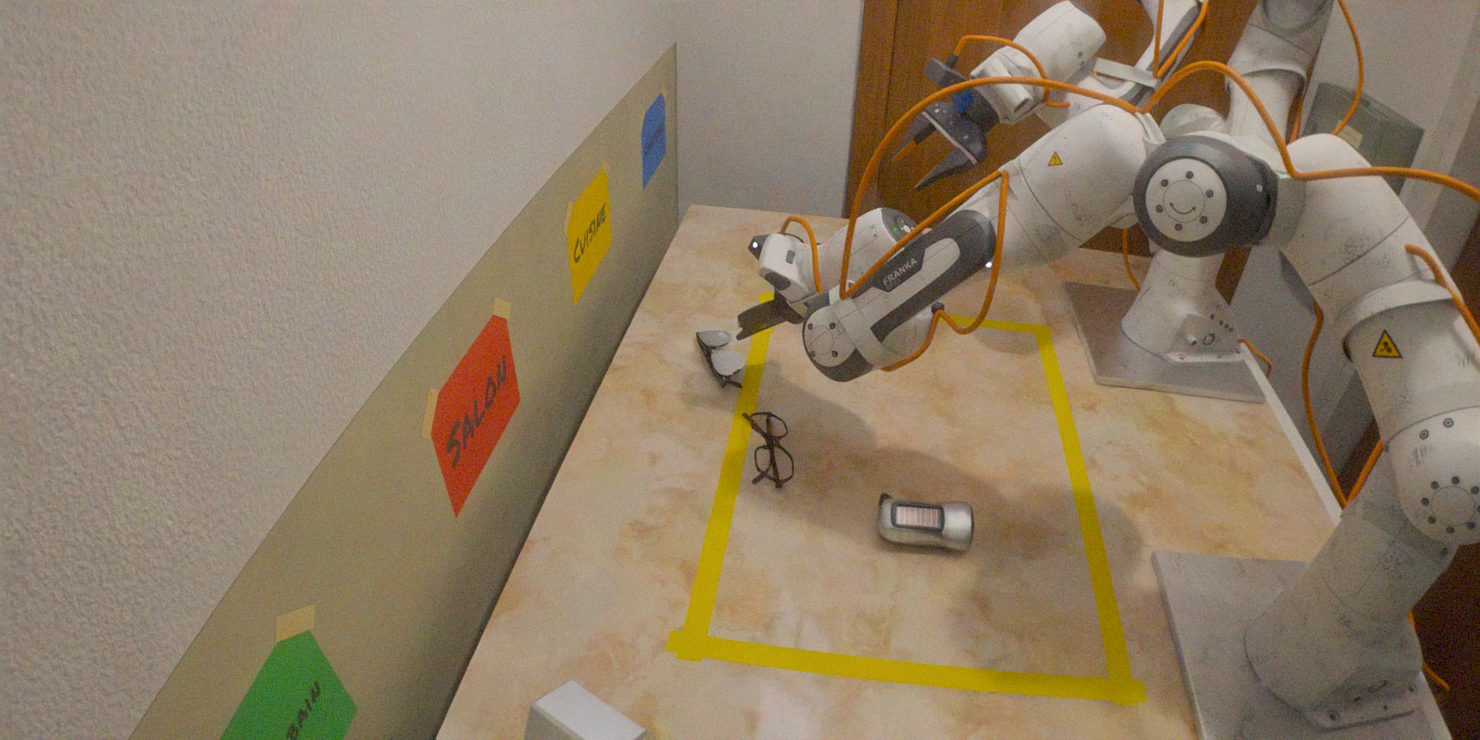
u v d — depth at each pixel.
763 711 0.710
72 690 0.317
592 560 0.857
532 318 0.989
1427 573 0.545
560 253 1.070
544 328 1.038
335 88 0.516
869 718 0.703
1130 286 1.403
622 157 1.332
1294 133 0.967
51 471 0.308
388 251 0.625
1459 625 1.094
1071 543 0.884
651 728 0.691
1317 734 0.639
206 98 0.390
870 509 0.931
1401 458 0.497
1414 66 1.213
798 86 1.670
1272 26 0.890
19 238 0.279
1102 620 0.790
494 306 0.862
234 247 0.435
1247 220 0.545
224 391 0.439
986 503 0.939
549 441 1.105
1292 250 0.568
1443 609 1.145
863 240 0.874
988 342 1.230
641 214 1.521
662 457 0.998
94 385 0.334
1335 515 0.912
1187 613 0.775
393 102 0.598
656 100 1.530
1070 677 0.733
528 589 0.819
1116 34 1.473
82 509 0.329
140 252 0.358
